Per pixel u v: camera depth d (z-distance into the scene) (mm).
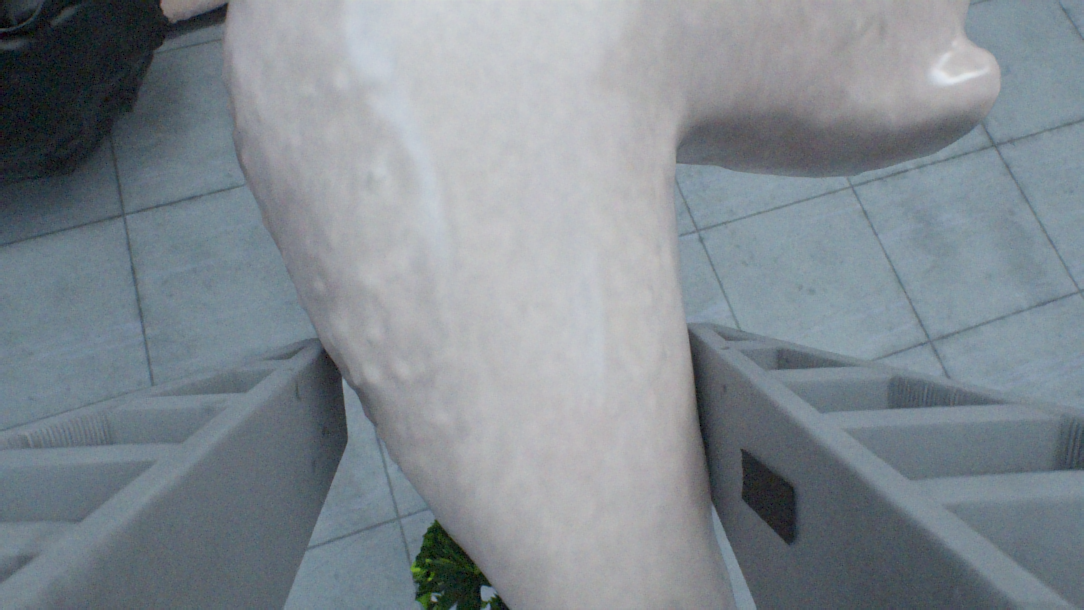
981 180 434
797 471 60
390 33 73
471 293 73
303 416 83
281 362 86
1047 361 399
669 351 82
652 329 80
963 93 94
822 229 416
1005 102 453
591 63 78
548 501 75
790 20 88
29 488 57
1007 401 64
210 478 58
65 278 377
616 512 76
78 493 57
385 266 75
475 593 98
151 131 408
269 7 76
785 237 413
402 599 339
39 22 290
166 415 71
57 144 333
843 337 395
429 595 96
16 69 295
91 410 69
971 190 431
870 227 418
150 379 364
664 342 82
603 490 75
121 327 371
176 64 422
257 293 381
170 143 406
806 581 59
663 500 78
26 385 359
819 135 98
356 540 346
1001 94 455
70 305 373
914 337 398
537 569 76
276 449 74
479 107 75
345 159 75
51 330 368
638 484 77
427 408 76
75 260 381
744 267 405
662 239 84
